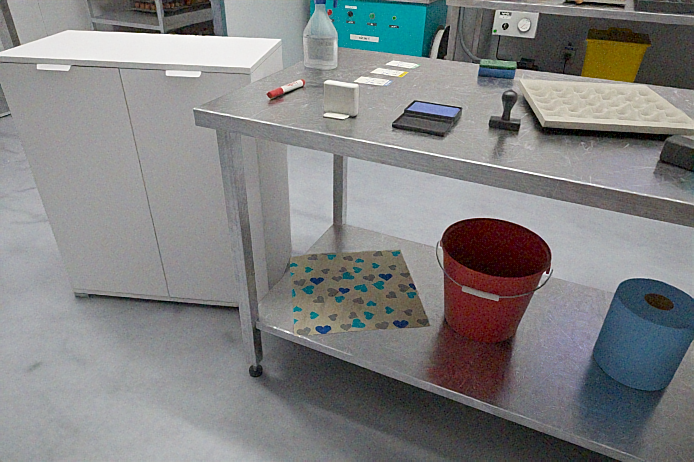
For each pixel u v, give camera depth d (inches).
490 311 50.56
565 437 44.84
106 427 53.96
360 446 52.54
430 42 127.72
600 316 57.68
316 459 51.19
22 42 129.60
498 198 100.01
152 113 55.74
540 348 53.19
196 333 66.30
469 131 38.84
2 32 126.90
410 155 35.74
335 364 62.12
